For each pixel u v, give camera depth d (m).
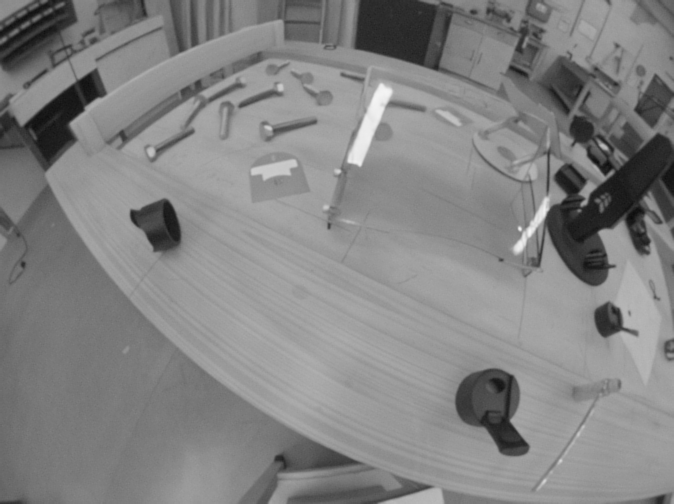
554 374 0.254
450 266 0.371
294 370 0.254
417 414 0.235
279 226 0.387
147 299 0.276
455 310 0.334
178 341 0.255
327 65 0.777
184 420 0.688
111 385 0.688
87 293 0.873
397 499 0.289
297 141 0.504
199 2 1.332
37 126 0.937
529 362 0.265
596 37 2.173
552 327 0.323
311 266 0.322
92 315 0.824
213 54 0.636
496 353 0.273
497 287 0.357
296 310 0.290
